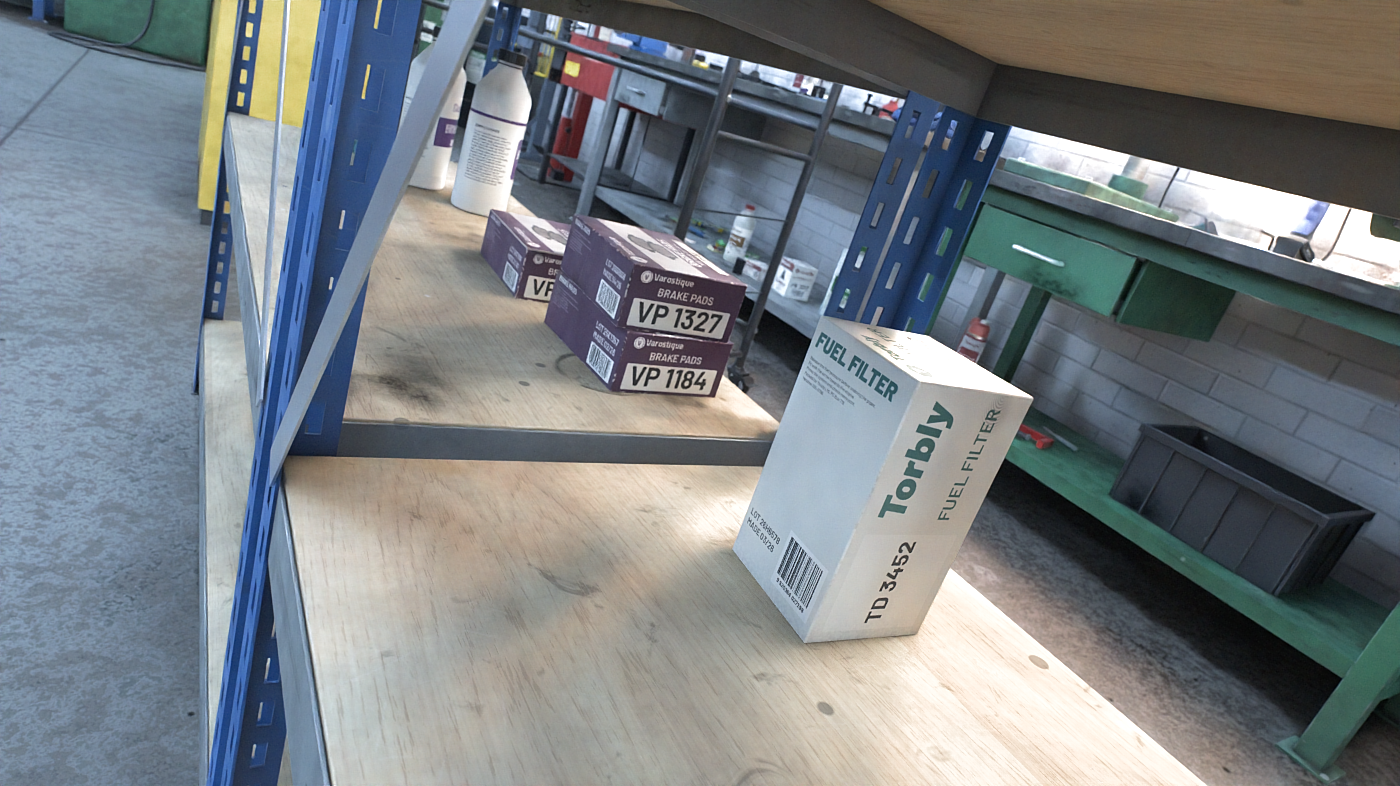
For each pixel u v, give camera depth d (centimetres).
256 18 131.1
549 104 559.6
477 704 33.6
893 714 41.4
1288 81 37.1
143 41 488.5
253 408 58.2
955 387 40.9
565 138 512.4
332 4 41.7
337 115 37.3
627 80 379.2
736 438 70.3
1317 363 200.3
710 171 435.7
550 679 36.3
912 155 65.3
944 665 47.0
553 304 81.2
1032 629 162.8
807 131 371.5
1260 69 36.6
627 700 36.6
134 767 79.9
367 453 53.9
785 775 35.2
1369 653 140.8
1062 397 256.3
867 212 65.6
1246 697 163.6
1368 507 189.6
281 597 39.9
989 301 270.7
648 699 37.0
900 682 44.2
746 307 351.7
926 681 45.0
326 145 38.4
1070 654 158.1
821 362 46.3
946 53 56.7
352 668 33.3
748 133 378.0
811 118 266.8
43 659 87.9
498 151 116.3
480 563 42.6
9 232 188.4
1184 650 174.7
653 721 35.8
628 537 49.6
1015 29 45.4
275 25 221.5
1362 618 168.9
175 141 315.0
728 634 43.5
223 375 129.3
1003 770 39.9
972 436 43.2
